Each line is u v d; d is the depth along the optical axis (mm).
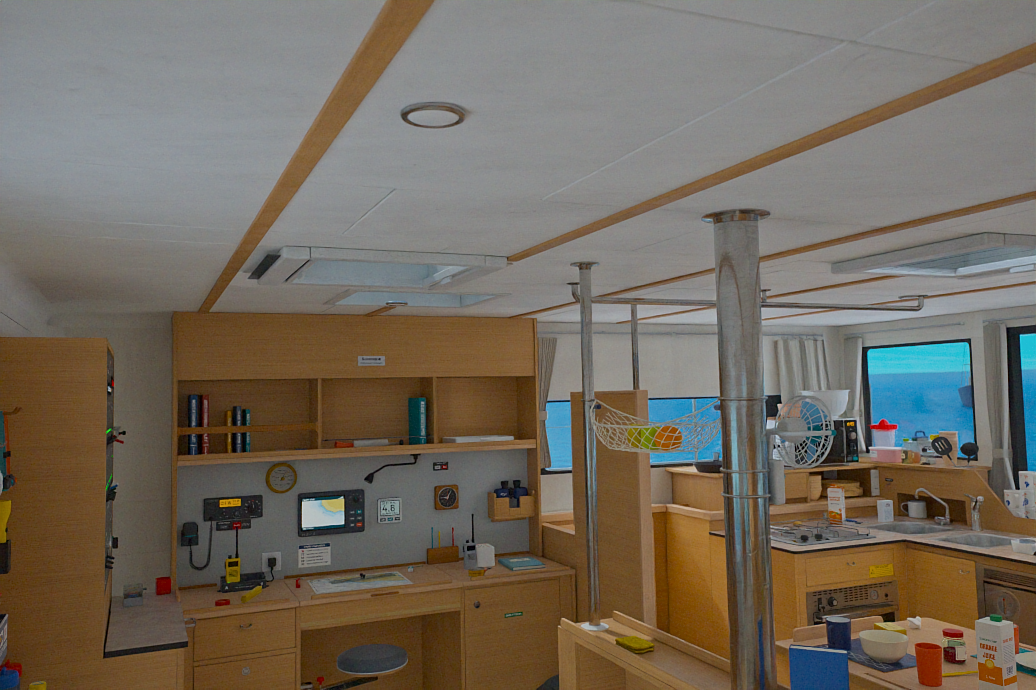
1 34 946
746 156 1491
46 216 1847
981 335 4664
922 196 1839
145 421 3930
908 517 4814
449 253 2421
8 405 2492
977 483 4417
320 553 4074
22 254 2300
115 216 1859
